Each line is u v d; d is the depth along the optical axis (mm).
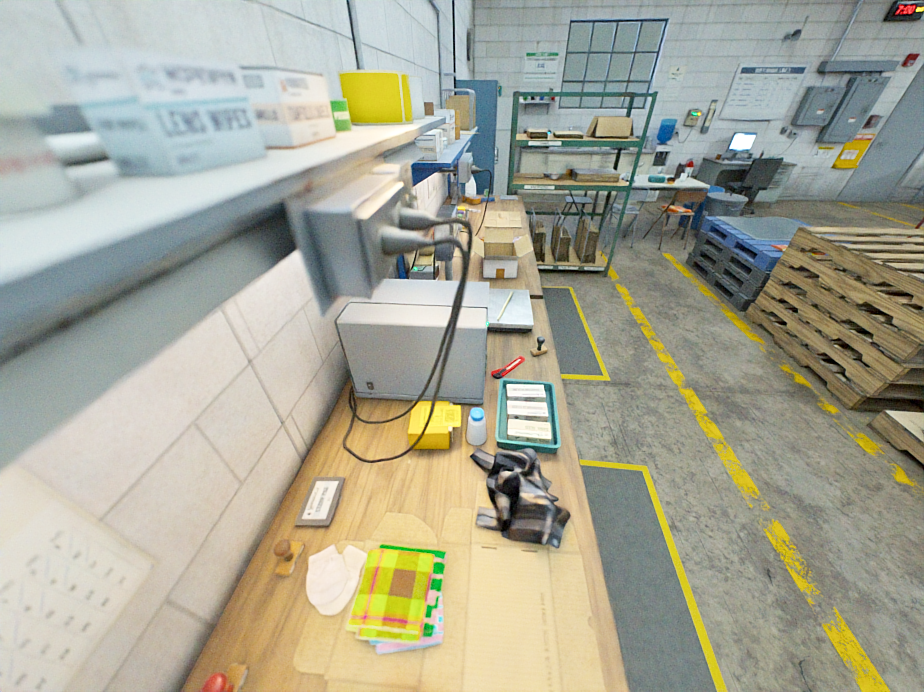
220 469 642
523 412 985
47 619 389
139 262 179
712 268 3689
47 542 386
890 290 2078
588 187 3289
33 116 315
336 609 634
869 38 5276
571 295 3476
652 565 1471
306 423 943
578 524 770
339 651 591
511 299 1499
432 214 2694
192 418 575
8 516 353
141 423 490
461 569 693
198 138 301
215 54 586
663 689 1164
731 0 5139
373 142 510
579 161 6117
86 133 356
